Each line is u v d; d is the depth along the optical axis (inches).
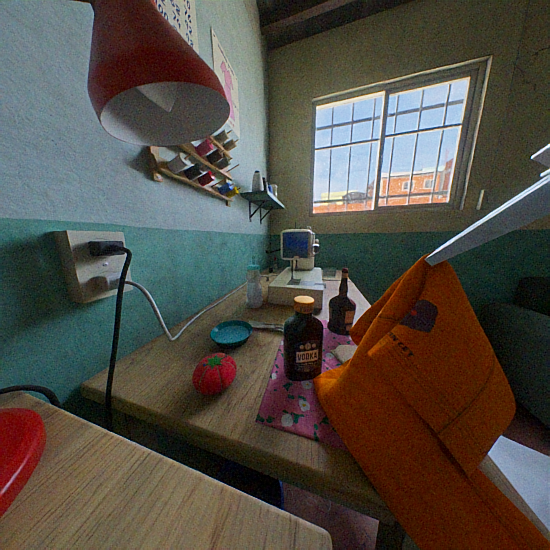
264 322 17.62
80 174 10.22
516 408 35.62
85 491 4.74
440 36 34.54
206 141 17.70
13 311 8.14
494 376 5.45
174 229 17.12
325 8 34.49
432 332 5.56
